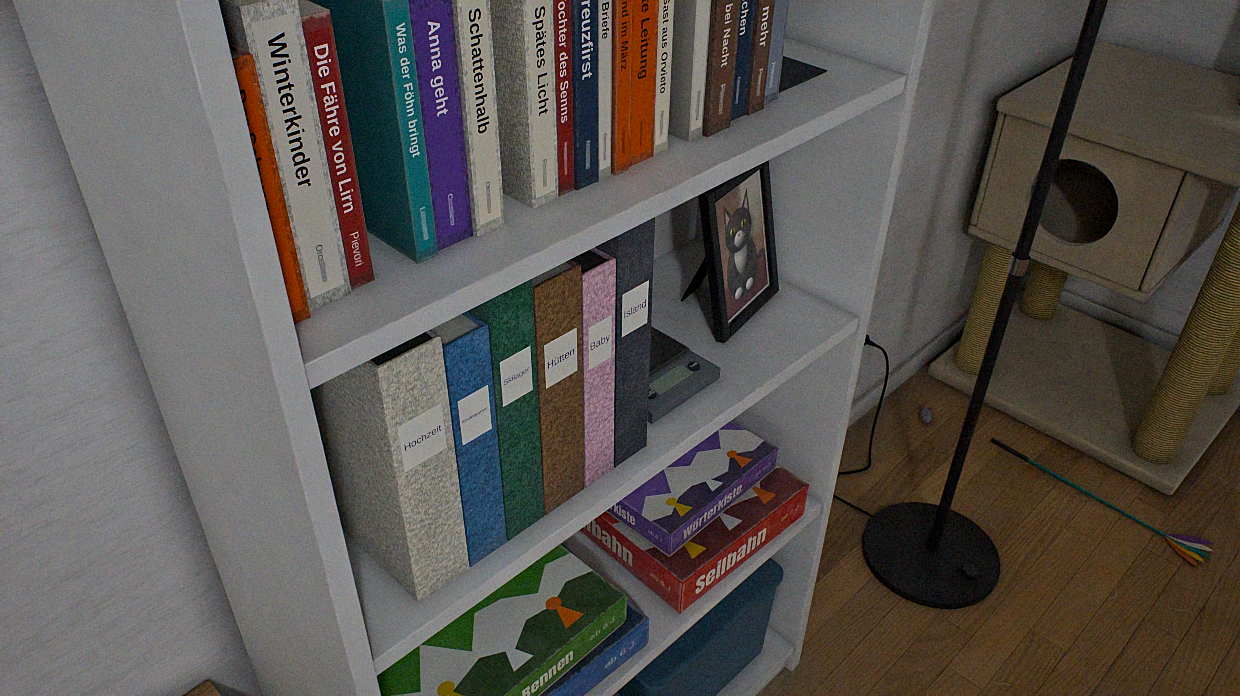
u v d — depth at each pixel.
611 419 1.001
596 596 1.204
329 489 0.716
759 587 1.552
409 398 0.774
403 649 0.876
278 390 0.642
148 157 0.627
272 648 1.037
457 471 0.858
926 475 2.155
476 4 0.688
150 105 0.582
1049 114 1.941
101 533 0.967
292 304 0.681
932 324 2.415
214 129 0.532
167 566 1.043
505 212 0.823
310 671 0.948
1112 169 1.916
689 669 1.469
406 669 1.118
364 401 0.782
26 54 0.735
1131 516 2.054
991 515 2.061
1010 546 1.992
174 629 1.089
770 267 1.293
